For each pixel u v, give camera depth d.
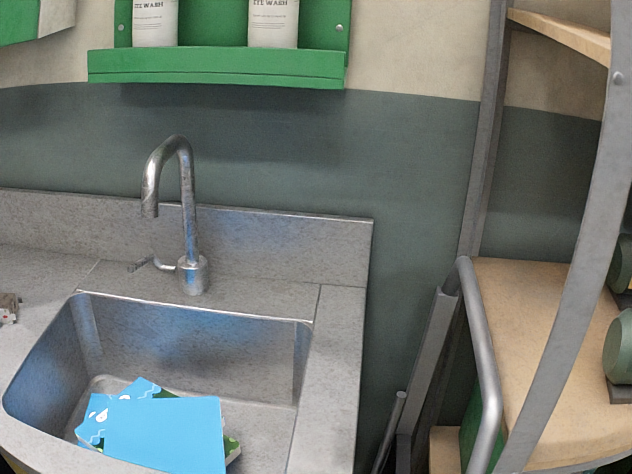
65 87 0.828
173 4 0.691
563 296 0.392
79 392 0.858
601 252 0.372
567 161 0.798
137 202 0.885
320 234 0.875
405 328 0.963
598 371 0.612
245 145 0.845
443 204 0.854
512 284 0.803
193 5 0.737
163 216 0.891
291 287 0.902
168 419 0.751
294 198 0.875
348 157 0.837
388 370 1.010
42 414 0.710
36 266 0.901
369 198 0.862
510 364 0.635
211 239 0.900
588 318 0.398
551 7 0.696
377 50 0.761
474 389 0.961
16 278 0.858
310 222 0.867
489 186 0.825
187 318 0.844
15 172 0.910
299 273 0.910
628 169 0.341
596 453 0.480
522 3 0.701
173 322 0.851
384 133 0.814
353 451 0.596
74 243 0.936
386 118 0.804
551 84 0.749
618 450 0.480
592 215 0.360
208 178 0.875
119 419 0.740
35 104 0.845
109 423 0.729
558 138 0.784
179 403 0.784
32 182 0.915
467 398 1.026
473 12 0.719
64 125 0.858
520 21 0.615
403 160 0.829
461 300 0.887
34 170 0.903
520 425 0.456
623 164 0.340
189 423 0.748
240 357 0.867
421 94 0.782
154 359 0.894
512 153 0.804
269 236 0.886
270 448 0.818
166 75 0.699
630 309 0.564
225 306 0.844
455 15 0.724
